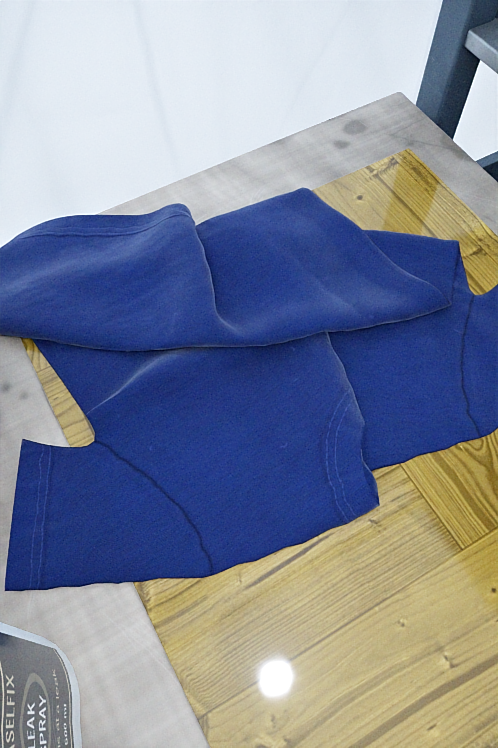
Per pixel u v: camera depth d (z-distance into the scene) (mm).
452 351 374
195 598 308
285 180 452
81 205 880
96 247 418
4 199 803
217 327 357
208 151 921
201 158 925
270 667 293
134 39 722
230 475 337
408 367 369
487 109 1212
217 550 318
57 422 359
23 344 382
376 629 301
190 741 281
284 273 387
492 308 389
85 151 812
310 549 320
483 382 364
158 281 387
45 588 313
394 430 349
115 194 896
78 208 882
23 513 331
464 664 293
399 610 305
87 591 313
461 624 301
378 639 298
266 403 358
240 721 282
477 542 321
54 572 316
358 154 465
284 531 321
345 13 852
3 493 339
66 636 303
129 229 426
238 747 277
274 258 391
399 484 336
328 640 298
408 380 365
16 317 375
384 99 496
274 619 303
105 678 294
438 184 445
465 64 471
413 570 314
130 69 751
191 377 360
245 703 285
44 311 377
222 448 345
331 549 320
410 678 290
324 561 317
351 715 283
